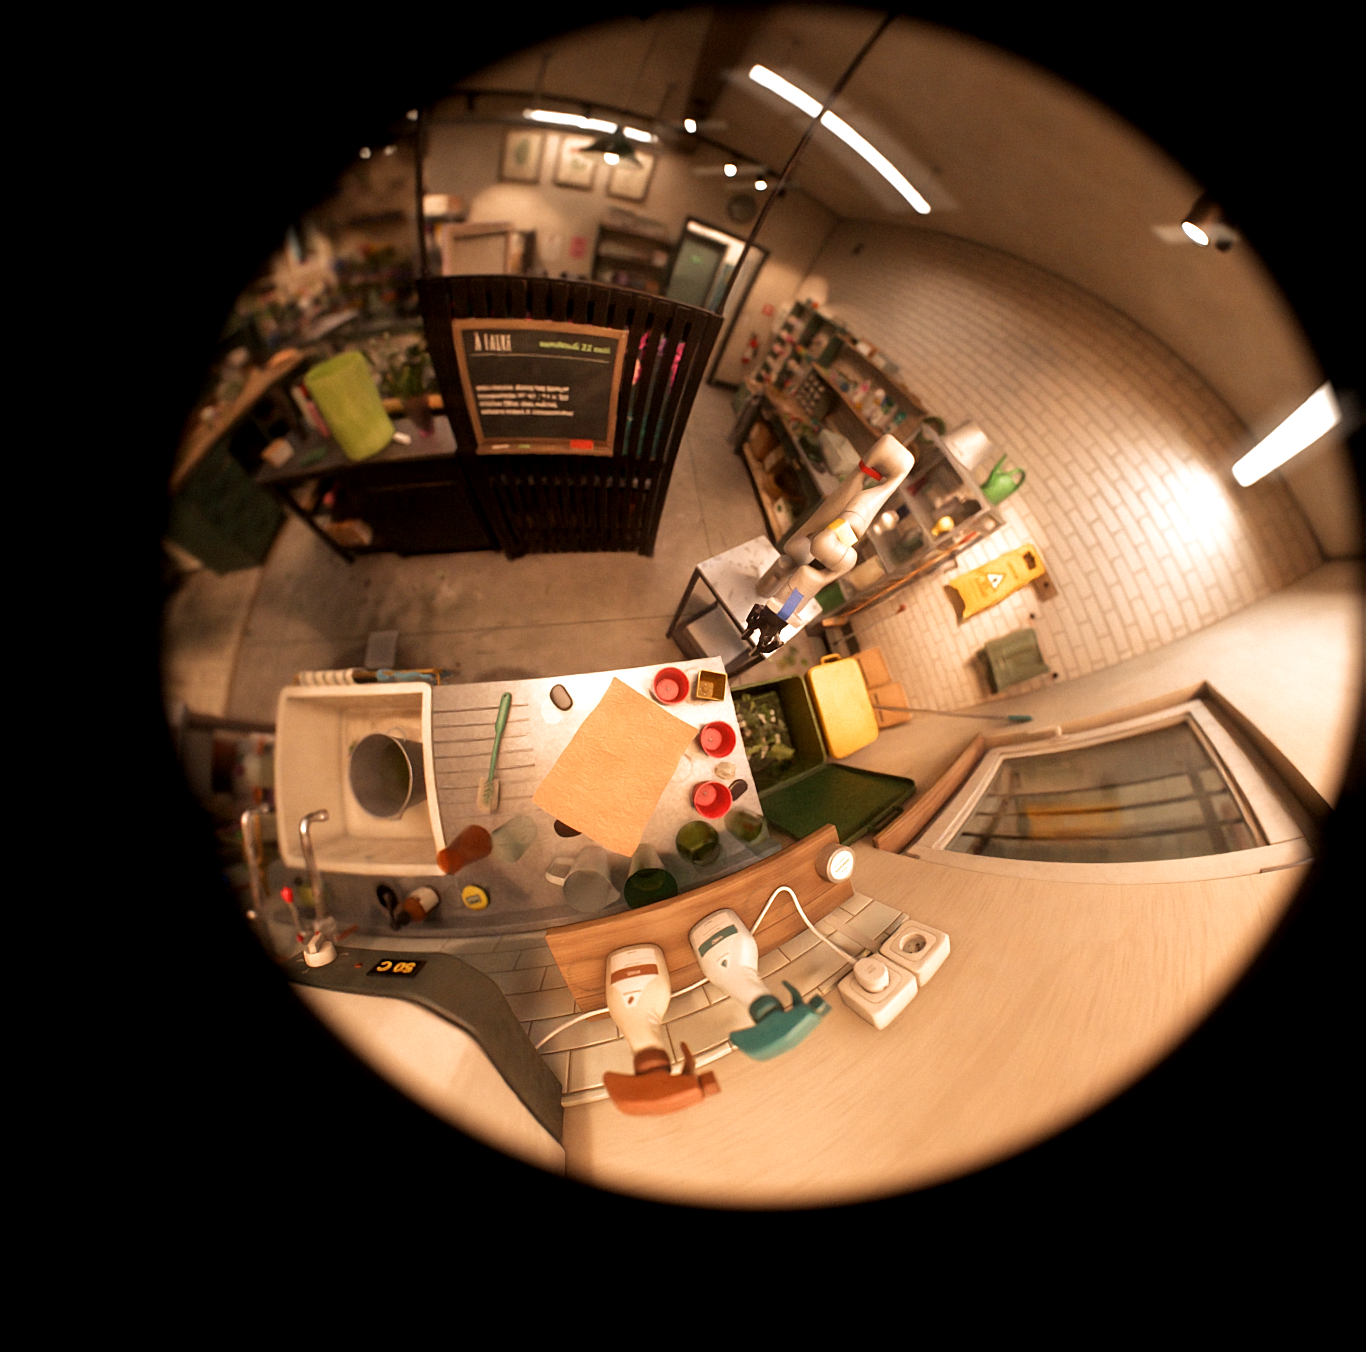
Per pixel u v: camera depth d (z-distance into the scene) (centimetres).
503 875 35.7
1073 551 94.9
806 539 89.7
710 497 250.4
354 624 71.4
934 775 82.8
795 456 204.8
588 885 44.9
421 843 33.8
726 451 295.8
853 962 20.2
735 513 255.8
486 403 62.3
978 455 114.0
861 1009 13.3
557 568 158.6
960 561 154.7
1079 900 13.9
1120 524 71.9
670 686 80.3
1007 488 107.2
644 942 22.9
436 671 48.9
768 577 104.3
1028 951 12.1
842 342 201.1
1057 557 102.8
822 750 123.2
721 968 18.2
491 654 118.6
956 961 16.5
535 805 48.9
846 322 198.4
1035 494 108.7
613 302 54.6
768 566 122.0
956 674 159.8
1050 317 68.3
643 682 77.8
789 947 28.7
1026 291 71.5
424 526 93.1
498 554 140.5
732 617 104.9
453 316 34.7
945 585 165.6
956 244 88.7
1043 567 106.5
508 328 45.2
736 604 105.9
